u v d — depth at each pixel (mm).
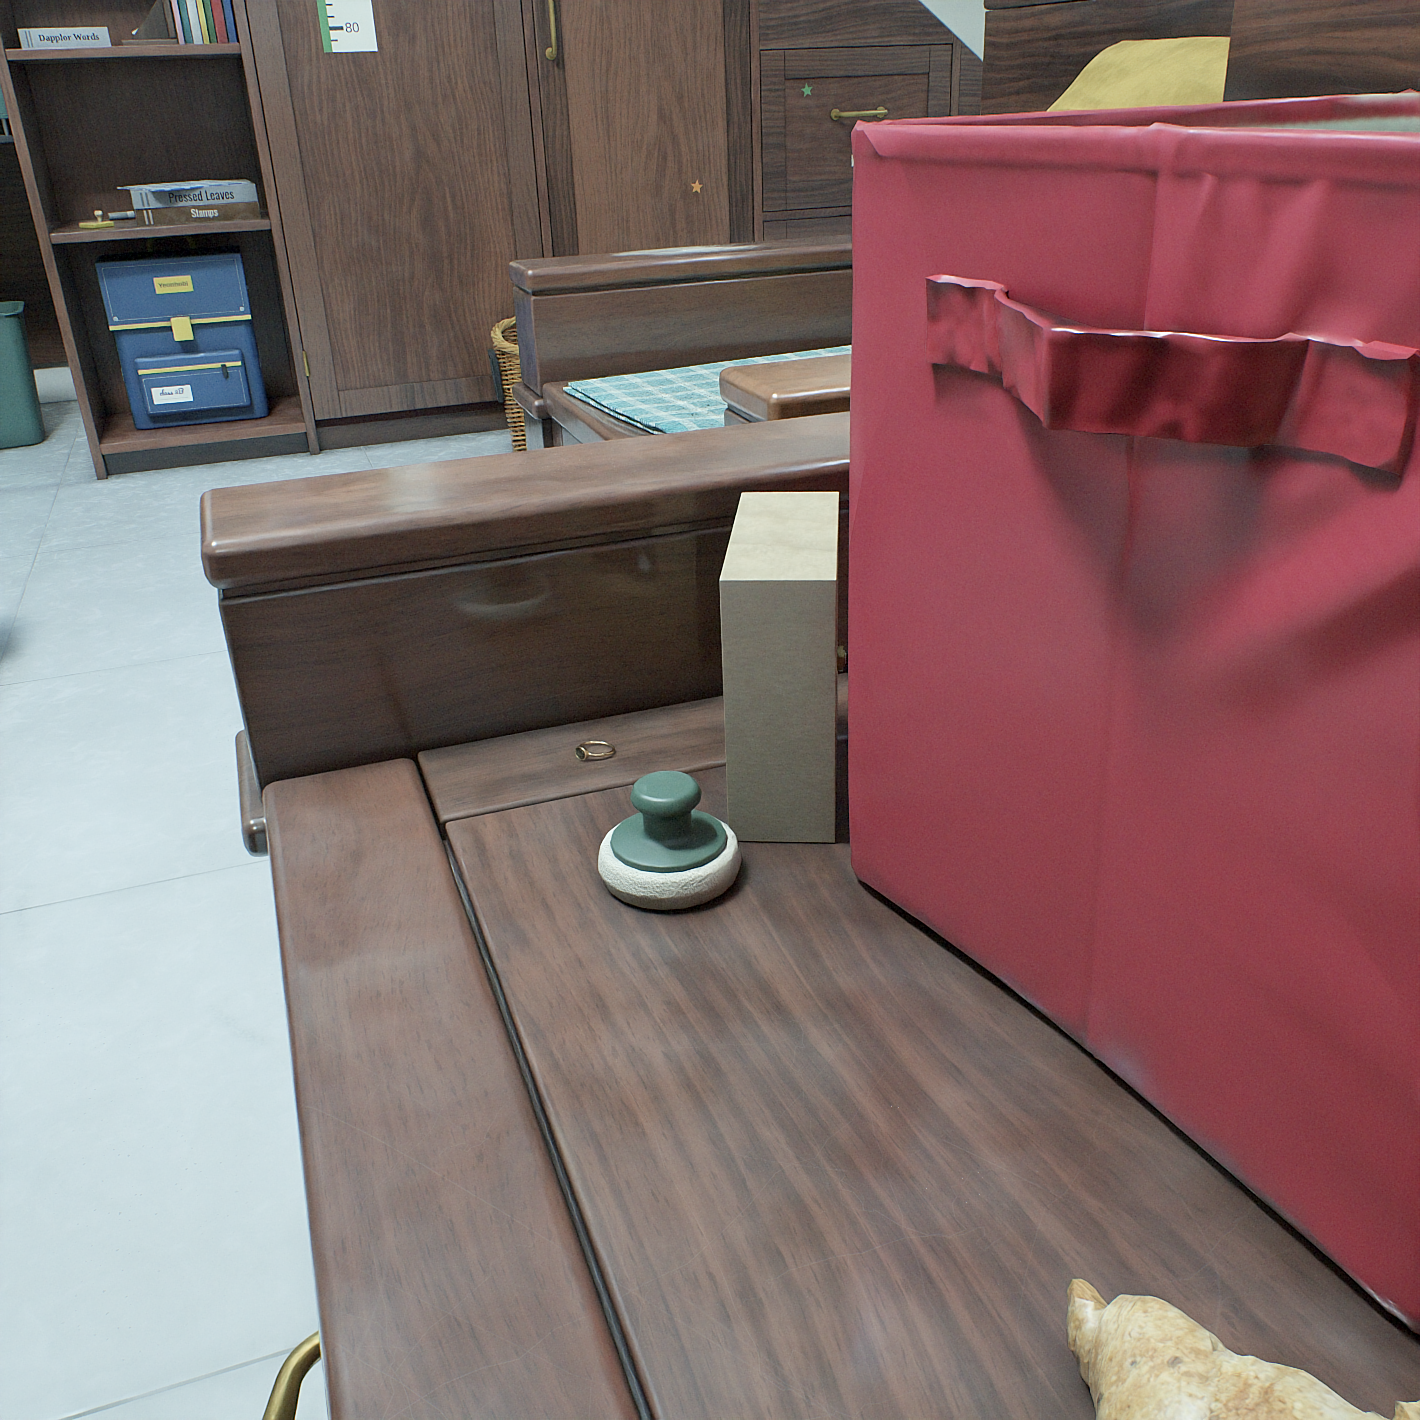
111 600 2022
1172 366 310
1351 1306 348
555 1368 340
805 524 579
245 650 614
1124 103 1149
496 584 643
